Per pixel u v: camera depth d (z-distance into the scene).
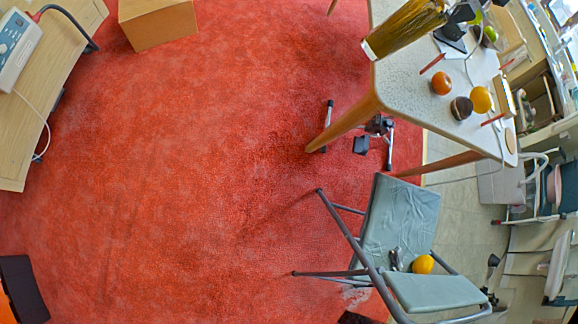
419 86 0.440
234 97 1.220
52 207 0.959
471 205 1.025
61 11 0.661
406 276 0.368
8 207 0.911
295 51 1.340
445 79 0.399
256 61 1.302
